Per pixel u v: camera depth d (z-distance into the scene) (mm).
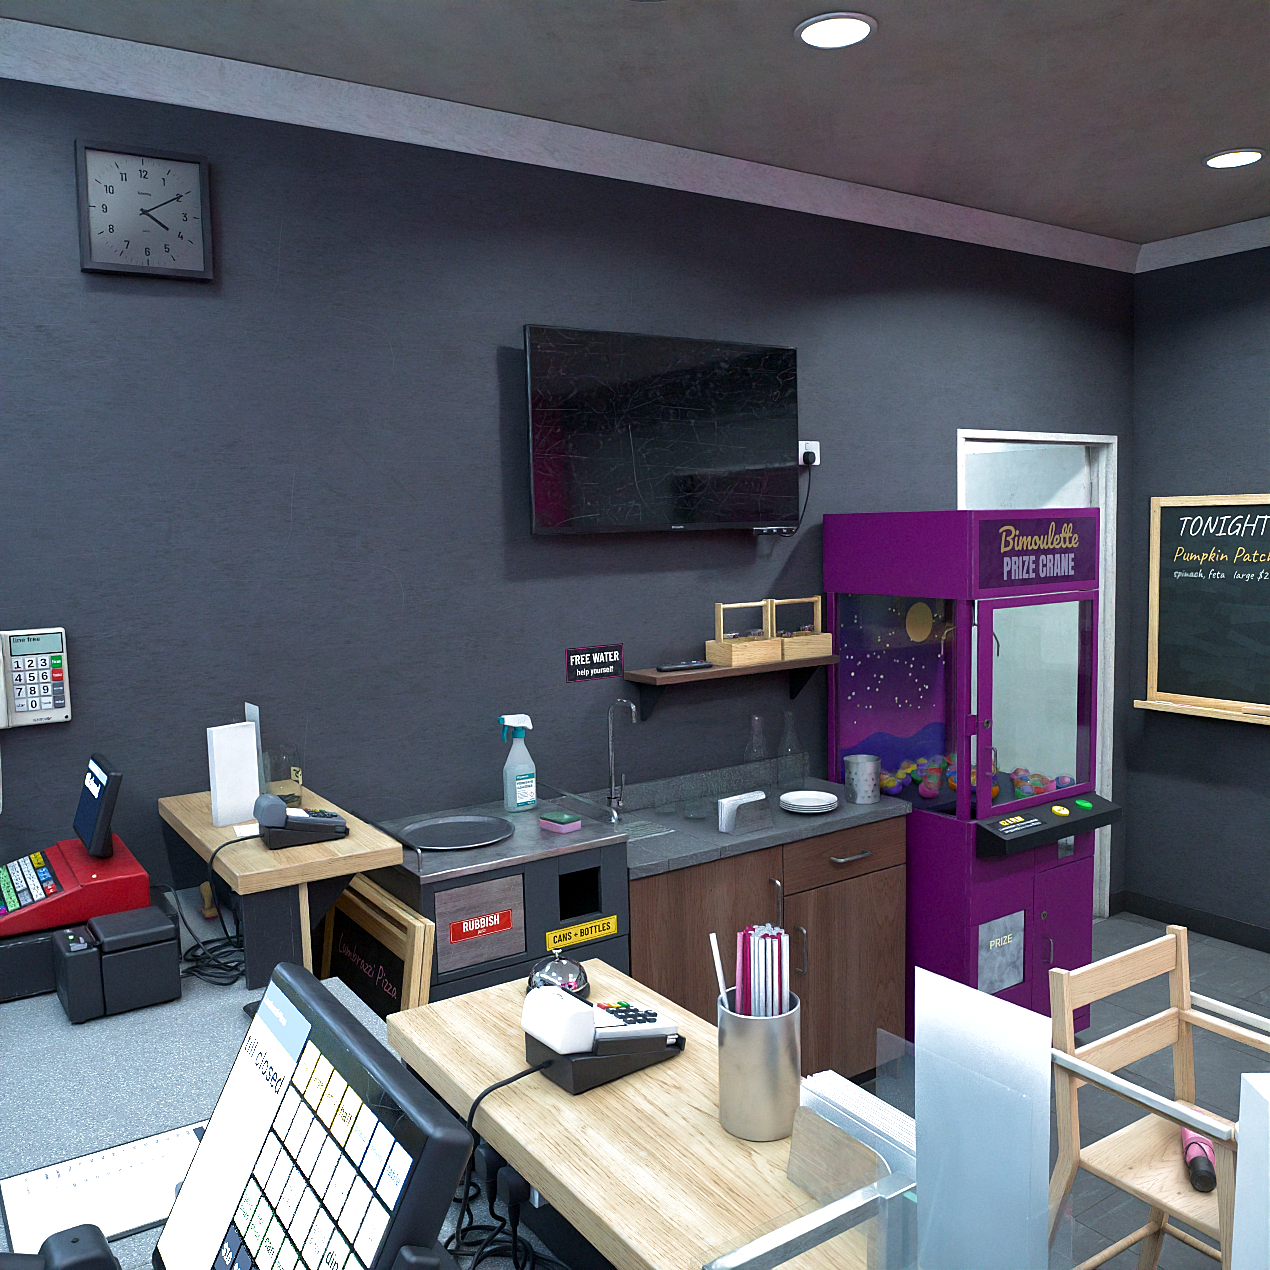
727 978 3050
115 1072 1753
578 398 3080
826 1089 1030
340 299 2791
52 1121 1605
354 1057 853
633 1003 1349
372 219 2822
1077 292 4438
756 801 3127
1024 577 3341
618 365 3145
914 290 3920
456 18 2361
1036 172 3538
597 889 2887
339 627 2847
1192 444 4496
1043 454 4847
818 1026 3258
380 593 2903
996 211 3994
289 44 2460
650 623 3385
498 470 3068
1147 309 4610
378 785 2934
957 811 3321
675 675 3239
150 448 2567
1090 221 4151
